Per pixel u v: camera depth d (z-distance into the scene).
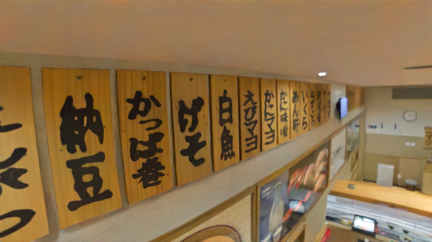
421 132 4.819
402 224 2.277
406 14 0.314
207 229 0.968
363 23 0.366
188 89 0.864
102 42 0.452
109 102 0.629
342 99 2.764
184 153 0.854
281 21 0.374
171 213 0.830
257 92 1.242
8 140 0.444
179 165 0.837
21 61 0.471
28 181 0.471
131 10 0.295
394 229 2.465
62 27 0.330
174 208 0.842
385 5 0.282
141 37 0.443
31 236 0.475
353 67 1.086
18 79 0.455
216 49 0.614
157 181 0.761
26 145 0.469
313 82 1.990
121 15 0.309
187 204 0.893
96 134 0.600
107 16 0.307
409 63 0.901
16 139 0.454
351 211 2.654
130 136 0.684
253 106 1.213
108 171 0.627
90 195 0.584
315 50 0.642
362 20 0.350
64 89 0.532
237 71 1.130
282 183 1.548
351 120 3.678
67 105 0.539
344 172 3.514
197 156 0.907
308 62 0.912
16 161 0.454
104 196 0.615
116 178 0.646
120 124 0.659
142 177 0.716
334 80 2.406
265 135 1.321
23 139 0.464
